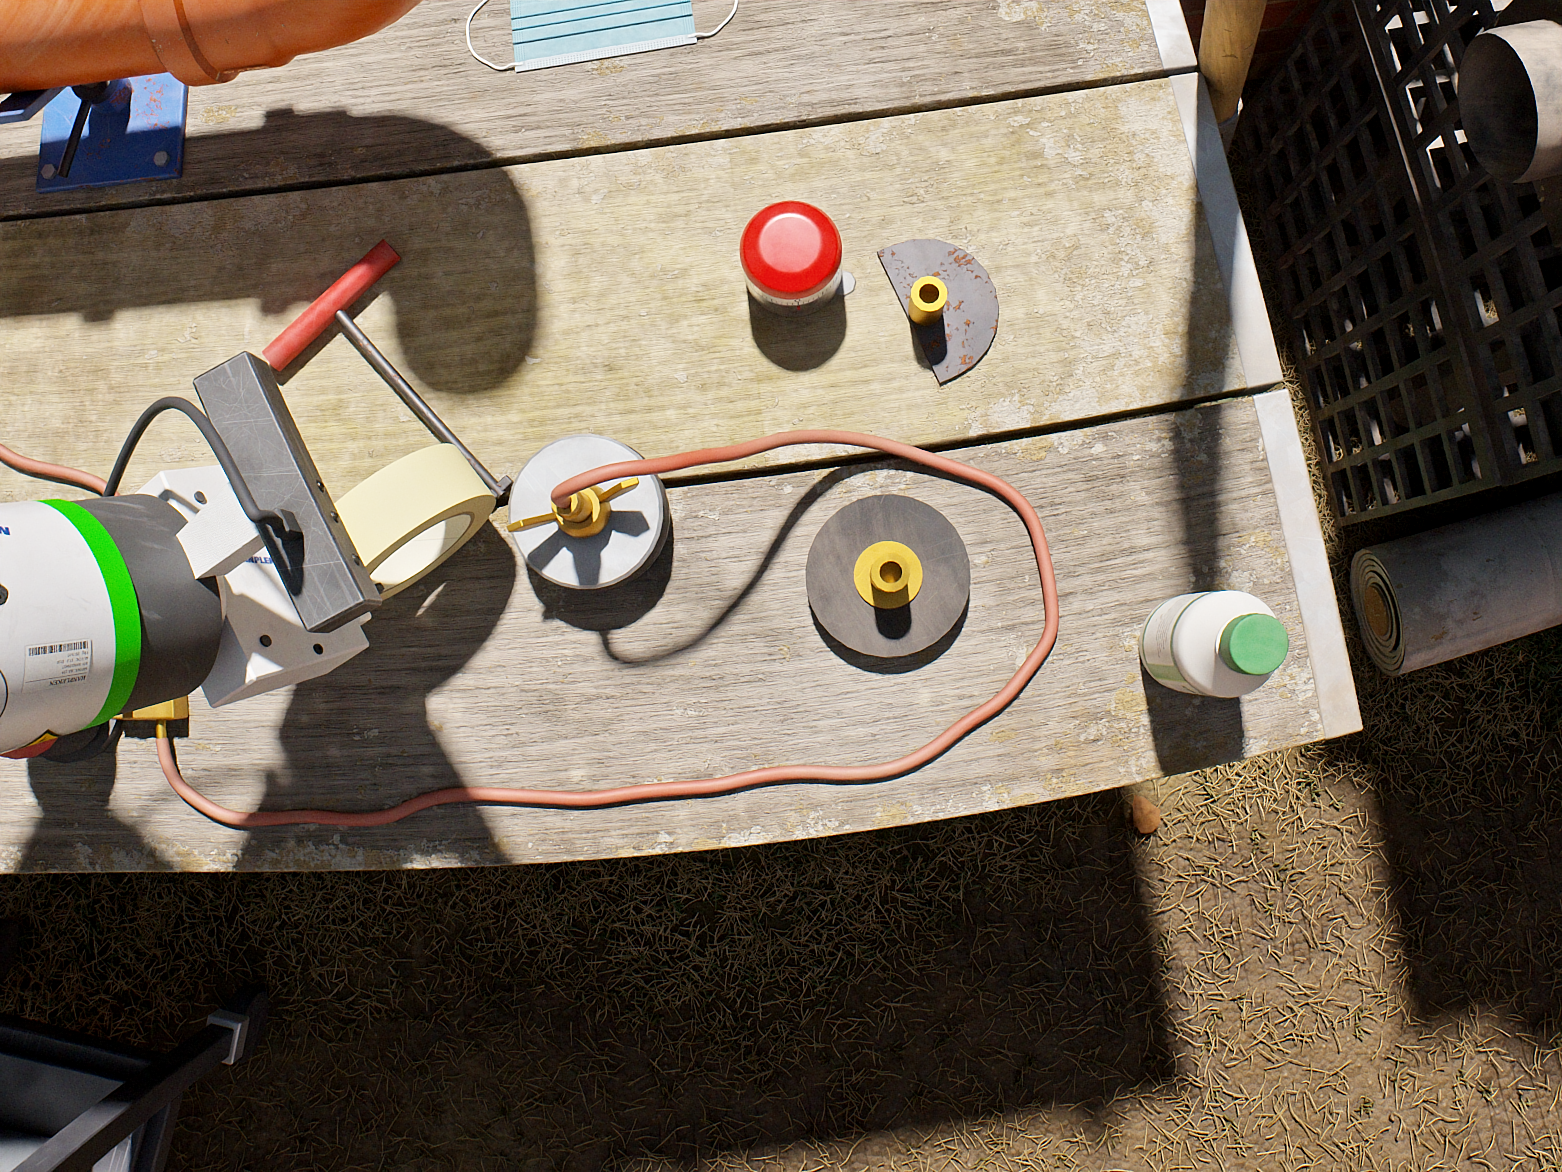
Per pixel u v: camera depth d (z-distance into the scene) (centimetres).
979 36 90.4
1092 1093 108.4
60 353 80.5
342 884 118.0
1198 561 74.1
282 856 66.2
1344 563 132.2
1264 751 68.6
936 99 88.3
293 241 84.2
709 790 68.0
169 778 67.0
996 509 76.0
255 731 69.6
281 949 114.9
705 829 67.5
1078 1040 110.9
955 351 80.2
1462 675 126.3
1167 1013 111.8
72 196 85.7
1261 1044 109.8
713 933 116.9
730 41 90.6
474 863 66.4
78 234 84.4
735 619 73.3
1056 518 75.6
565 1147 106.1
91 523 49.1
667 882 119.4
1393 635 120.4
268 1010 112.0
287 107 88.7
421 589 74.0
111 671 46.0
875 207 85.0
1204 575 73.7
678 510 76.3
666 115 88.1
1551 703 124.1
